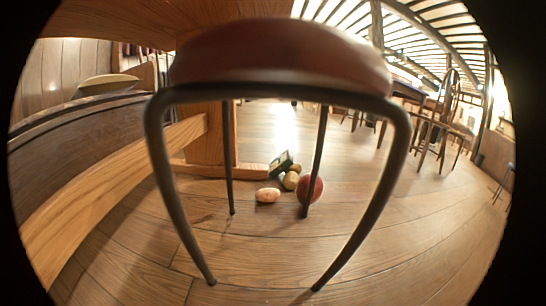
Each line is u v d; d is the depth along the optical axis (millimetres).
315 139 1323
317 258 330
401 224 377
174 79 104
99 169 142
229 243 379
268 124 1826
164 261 286
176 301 193
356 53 58
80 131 258
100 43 372
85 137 285
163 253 308
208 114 582
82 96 280
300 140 1273
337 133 1598
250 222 460
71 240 64
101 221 326
